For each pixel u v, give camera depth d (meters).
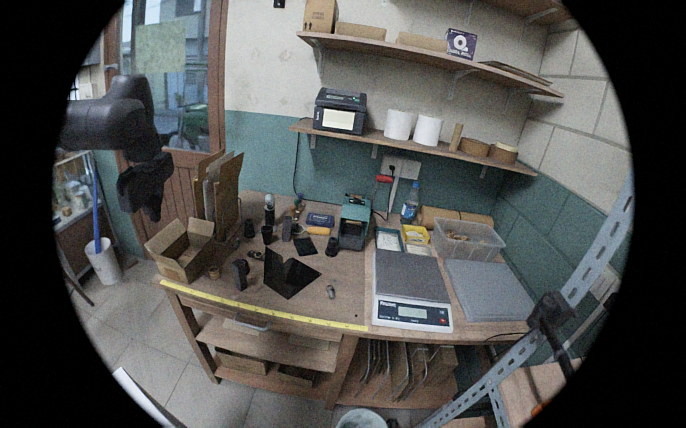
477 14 0.776
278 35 0.884
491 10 0.759
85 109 0.276
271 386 0.915
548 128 0.786
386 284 0.672
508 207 1.007
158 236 0.616
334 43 0.758
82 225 1.167
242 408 0.880
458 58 0.666
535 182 0.845
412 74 0.914
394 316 0.600
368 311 0.636
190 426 0.733
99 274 1.202
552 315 0.268
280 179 1.172
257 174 1.171
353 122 0.797
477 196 1.122
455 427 0.503
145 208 0.478
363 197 1.118
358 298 0.675
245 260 0.688
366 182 1.141
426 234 0.992
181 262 0.674
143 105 0.369
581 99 0.611
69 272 1.044
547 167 0.781
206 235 0.720
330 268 0.775
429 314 0.609
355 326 0.586
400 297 0.637
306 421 0.883
